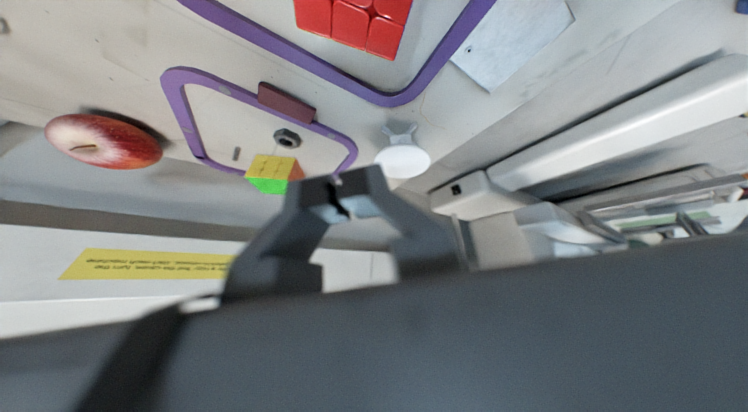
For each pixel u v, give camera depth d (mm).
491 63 142
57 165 253
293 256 53
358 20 92
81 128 170
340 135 219
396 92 171
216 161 280
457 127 213
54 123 166
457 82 163
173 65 151
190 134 216
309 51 141
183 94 172
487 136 333
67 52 143
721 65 195
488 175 397
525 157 339
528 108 276
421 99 179
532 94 174
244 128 216
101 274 207
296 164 272
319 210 54
